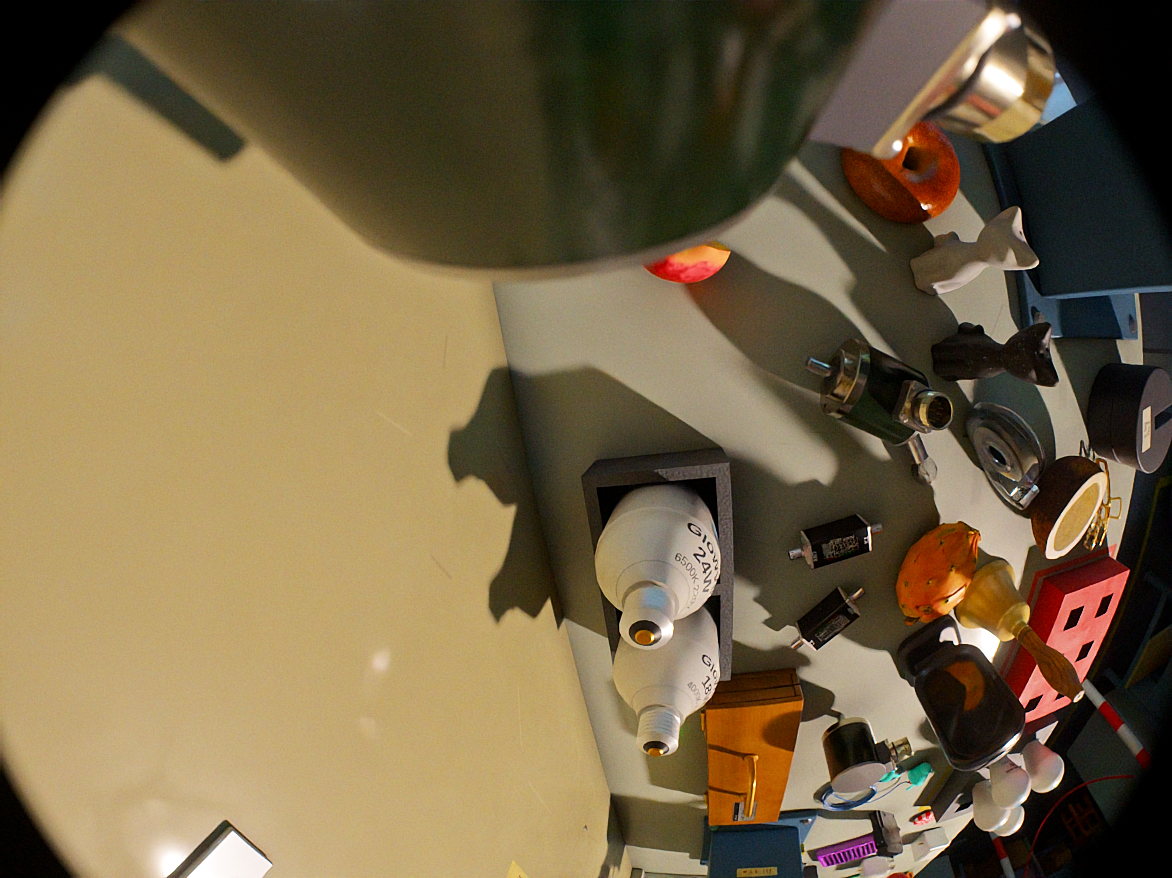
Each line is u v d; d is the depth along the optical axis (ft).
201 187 0.239
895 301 0.708
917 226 0.625
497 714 0.758
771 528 0.961
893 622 0.916
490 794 0.658
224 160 0.256
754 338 0.848
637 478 0.859
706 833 1.372
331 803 0.329
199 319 0.275
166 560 0.234
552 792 0.932
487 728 0.710
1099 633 0.513
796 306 0.795
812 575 0.960
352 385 0.510
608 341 0.950
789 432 0.884
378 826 0.380
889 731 1.009
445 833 0.499
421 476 0.651
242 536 0.325
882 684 0.974
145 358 0.219
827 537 0.846
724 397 0.909
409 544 0.600
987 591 0.733
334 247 0.463
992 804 0.650
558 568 1.176
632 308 0.910
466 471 0.793
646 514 0.708
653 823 1.500
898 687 0.958
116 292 0.176
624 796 1.468
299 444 0.415
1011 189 0.440
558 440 1.061
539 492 1.121
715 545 0.706
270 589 0.348
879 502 0.853
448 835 0.503
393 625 0.532
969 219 0.555
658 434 0.981
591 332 0.955
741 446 0.929
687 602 0.651
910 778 0.970
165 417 0.245
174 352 0.250
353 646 0.450
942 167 0.469
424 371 0.683
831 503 0.896
